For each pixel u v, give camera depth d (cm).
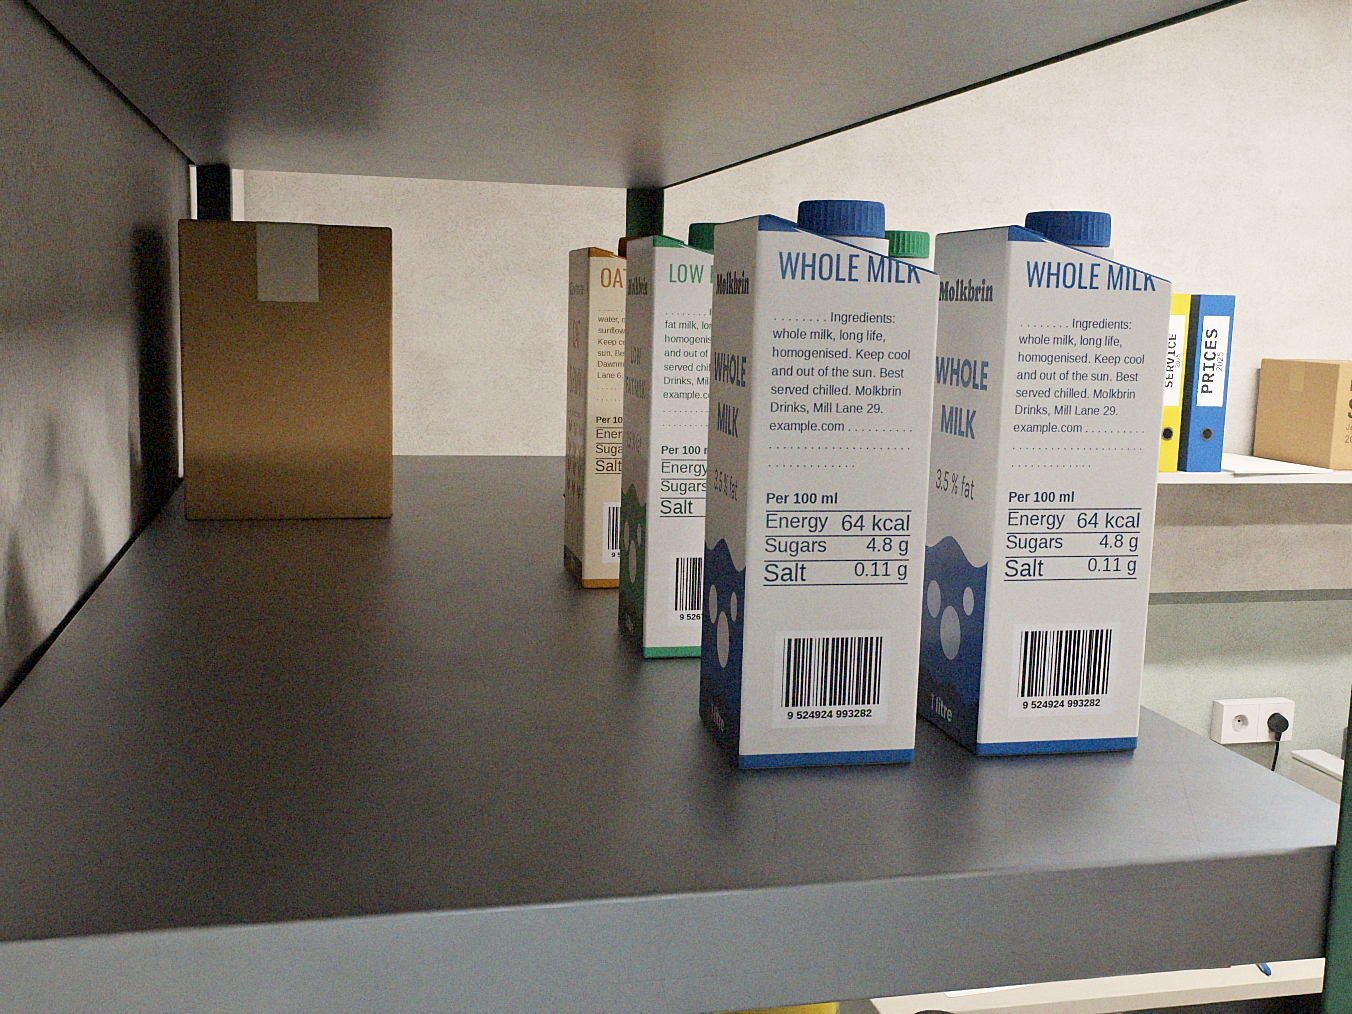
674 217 255.2
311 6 63.3
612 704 60.9
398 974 39.9
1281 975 233.9
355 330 107.5
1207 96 276.2
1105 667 55.5
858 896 43.0
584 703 60.9
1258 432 285.4
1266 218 283.0
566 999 41.2
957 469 56.5
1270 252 284.3
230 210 144.9
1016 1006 221.2
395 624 74.7
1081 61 269.0
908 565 52.7
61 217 76.5
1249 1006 306.4
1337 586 299.6
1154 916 45.6
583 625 75.6
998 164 268.1
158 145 119.9
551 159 127.5
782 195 259.2
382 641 70.9
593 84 83.3
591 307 82.9
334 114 100.5
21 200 66.7
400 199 243.6
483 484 132.6
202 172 146.8
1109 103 271.6
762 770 52.7
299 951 39.2
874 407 51.6
